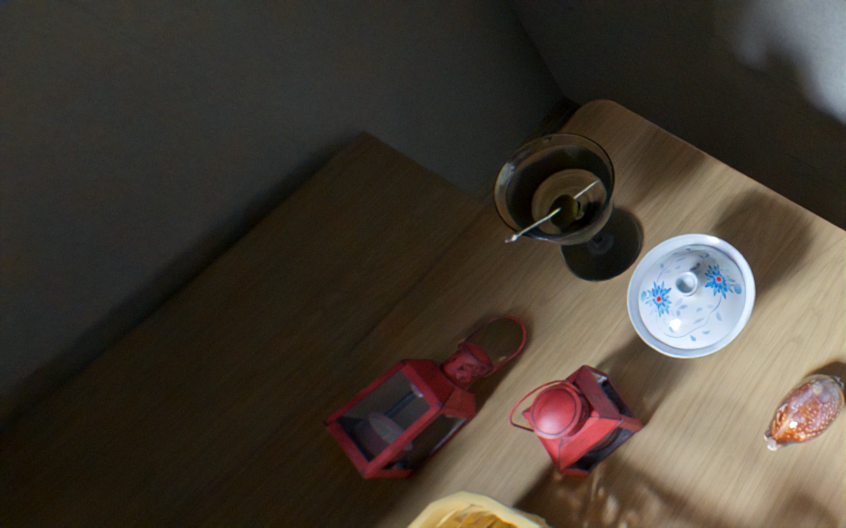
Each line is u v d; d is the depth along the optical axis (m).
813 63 0.738
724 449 0.470
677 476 0.464
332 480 0.481
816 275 0.523
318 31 0.898
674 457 0.470
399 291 0.853
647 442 0.475
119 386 0.825
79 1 0.706
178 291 0.934
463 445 0.484
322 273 0.871
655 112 1.171
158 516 0.759
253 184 0.935
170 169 0.843
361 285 0.860
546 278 0.537
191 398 0.812
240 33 0.826
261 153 0.920
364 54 0.968
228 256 0.890
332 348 0.826
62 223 0.791
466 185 1.297
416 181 0.925
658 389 0.491
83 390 0.826
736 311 0.444
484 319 0.525
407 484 0.475
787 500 0.453
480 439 0.485
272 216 0.913
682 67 0.949
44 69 0.712
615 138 0.593
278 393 0.807
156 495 0.769
